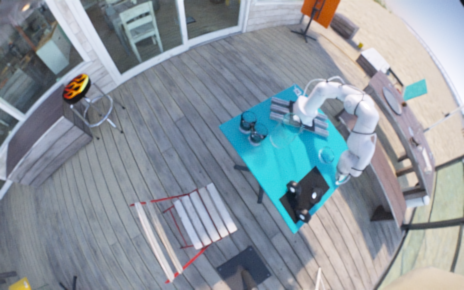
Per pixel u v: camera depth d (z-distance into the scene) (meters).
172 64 2.021
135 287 1.175
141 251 1.300
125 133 1.687
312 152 0.807
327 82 0.569
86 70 1.410
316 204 0.717
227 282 1.202
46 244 1.235
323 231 1.317
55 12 0.634
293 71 1.984
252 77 1.919
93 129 1.722
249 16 1.992
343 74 2.049
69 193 1.464
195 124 1.701
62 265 1.173
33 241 1.220
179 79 1.917
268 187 0.753
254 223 1.381
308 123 0.818
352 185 1.451
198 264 1.271
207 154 1.594
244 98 1.808
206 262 1.276
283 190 0.746
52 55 1.852
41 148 1.135
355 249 1.208
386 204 1.094
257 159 0.798
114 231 1.353
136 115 1.758
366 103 0.379
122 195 1.471
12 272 0.888
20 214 1.324
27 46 2.995
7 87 1.378
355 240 1.243
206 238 0.934
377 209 1.304
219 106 1.770
